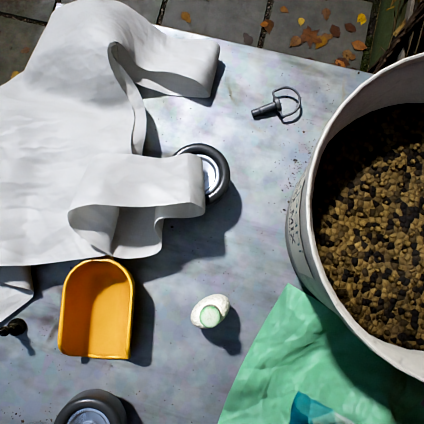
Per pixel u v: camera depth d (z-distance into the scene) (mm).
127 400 371
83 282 371
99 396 333
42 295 381
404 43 925
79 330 367
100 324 377
